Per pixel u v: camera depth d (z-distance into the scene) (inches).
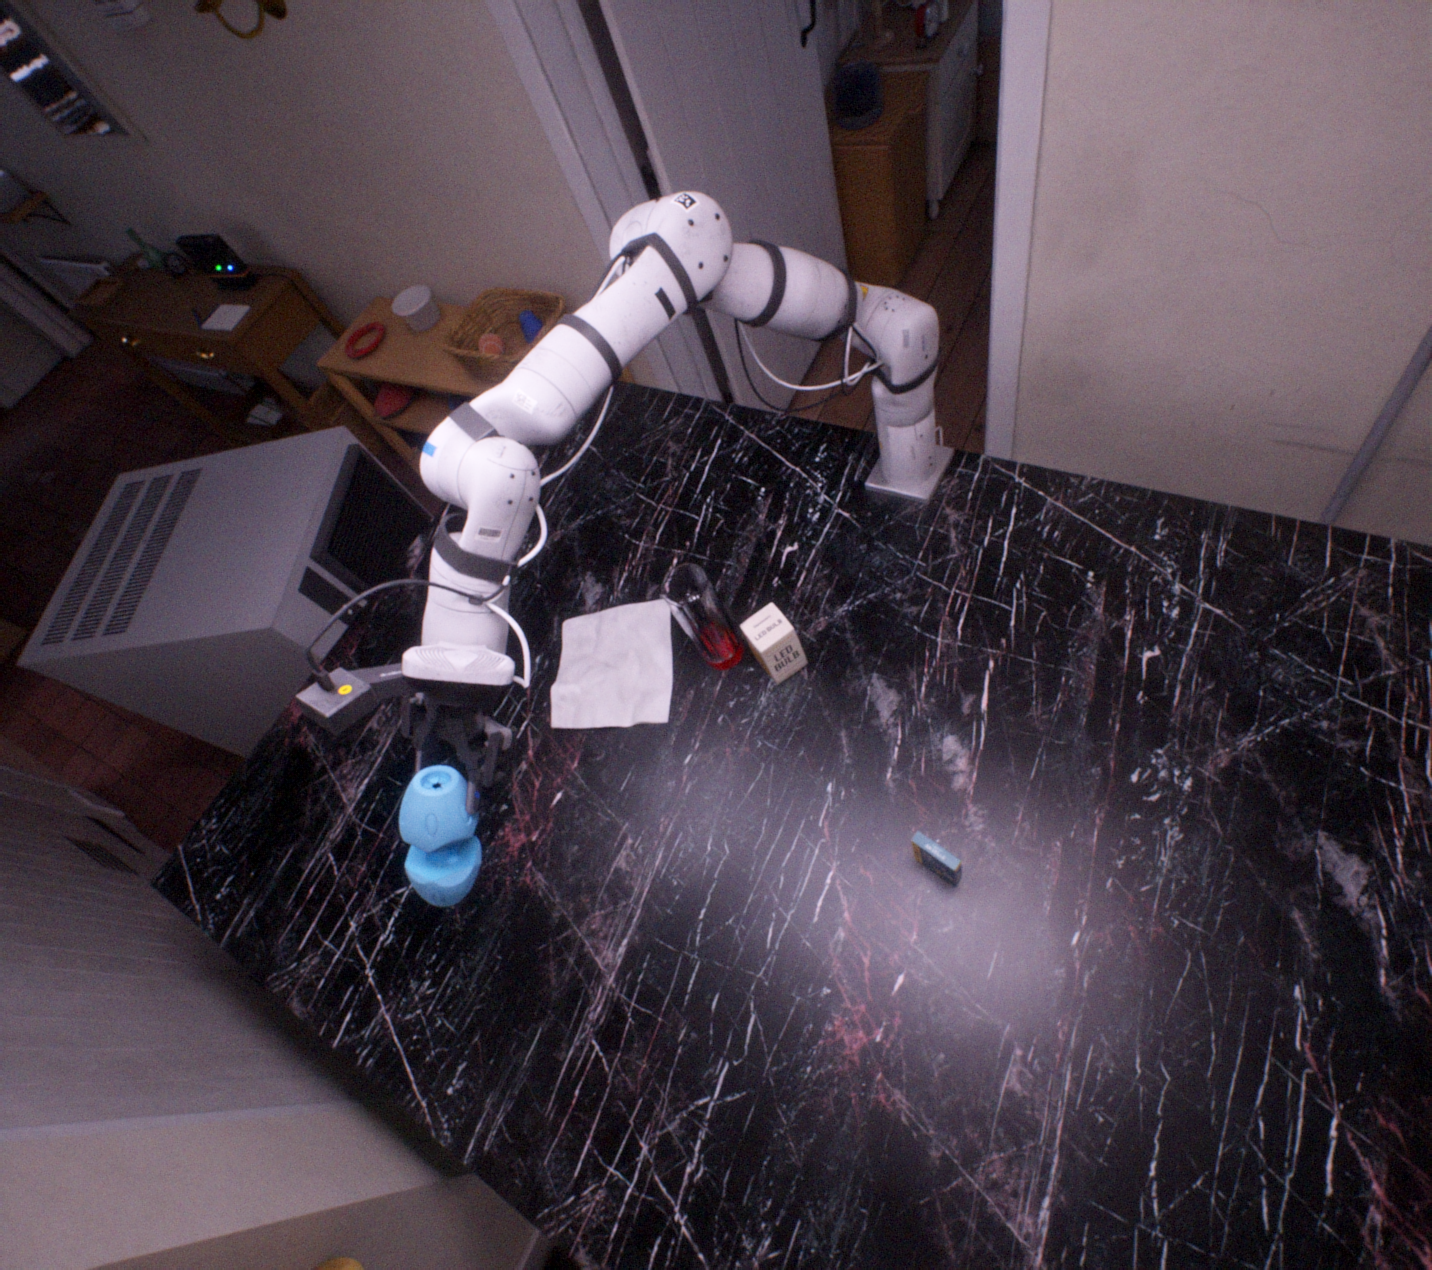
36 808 85.22
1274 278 46.78
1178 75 40.09
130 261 109.06
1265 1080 31.27
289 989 44.85
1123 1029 33.35
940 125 102.69
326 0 59.13
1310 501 60.01
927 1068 34.56
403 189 74.36
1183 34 38.54
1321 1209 29.02
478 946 43.05
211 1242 32.80
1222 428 57.69
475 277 81.63
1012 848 38.13
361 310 98.17
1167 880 35.66
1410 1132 29.39
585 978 40.59
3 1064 37.76
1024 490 48.17
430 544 60.35
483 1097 39.03
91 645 63.60
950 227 113.60
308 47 64.00
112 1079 41.06
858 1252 32.04
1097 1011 33.91
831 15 97.81
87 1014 46.49
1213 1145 30.72
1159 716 39.34
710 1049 37.32
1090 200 47.48
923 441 46.53
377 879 46.88
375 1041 41.95
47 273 134.40
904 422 44.81
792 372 102.12
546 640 52.51
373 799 49.87
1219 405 56.09
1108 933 35.25
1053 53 41.63
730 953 39.26
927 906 37.86
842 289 35.13
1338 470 56.50
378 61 62.10
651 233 26.89
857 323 40.39
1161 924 34.87
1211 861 35.57
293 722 55.01
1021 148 46.07
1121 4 38.58
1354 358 48.89
